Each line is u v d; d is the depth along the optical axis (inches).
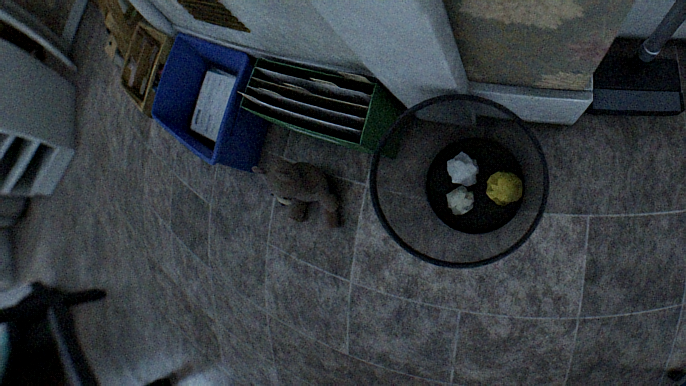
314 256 19.66
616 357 14.27
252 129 24.07
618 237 21.99
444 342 15.96
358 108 22.33
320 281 18.16
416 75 17.52
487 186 23.74
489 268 20.71
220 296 12.05
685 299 17.33
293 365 9.08
